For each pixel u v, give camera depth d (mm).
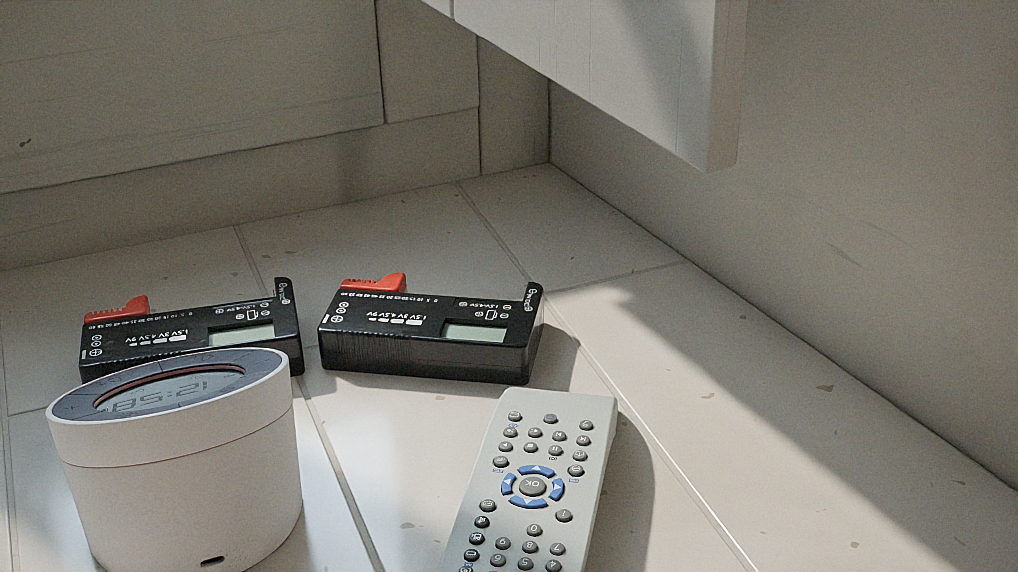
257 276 745
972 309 565
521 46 602
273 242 776
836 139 608
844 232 623
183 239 782
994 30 509
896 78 563
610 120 778
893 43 558
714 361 659
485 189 825
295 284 734
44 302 725
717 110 491
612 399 600
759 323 687
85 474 506
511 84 817
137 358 633
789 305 678
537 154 850
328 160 797
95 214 760
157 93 725
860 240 615
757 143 661
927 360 599
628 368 656
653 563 538
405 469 594
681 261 745
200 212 784
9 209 740
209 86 734
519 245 764
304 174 796
